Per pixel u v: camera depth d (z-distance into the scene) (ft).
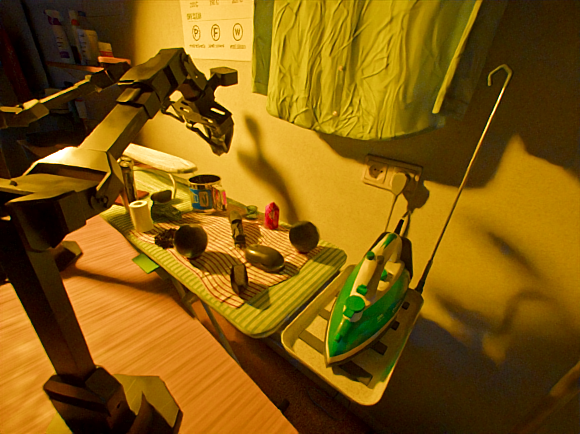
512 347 2.210
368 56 1.854
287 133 2.883
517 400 2.338
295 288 1.860
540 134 1.681
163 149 4.659
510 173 1.831
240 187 3.694
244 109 3.151
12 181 0.914
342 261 2.190
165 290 2.492
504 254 2.015
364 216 2.645
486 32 1.415
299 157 2.893
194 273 1.922
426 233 2.321
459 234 2.159
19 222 0.808
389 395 3.278
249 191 3.604
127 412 1.367
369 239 2.699
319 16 1.930
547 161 1.703
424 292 2.522
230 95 3.215
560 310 1.928
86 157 1.043
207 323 4.991
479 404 2.572
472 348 2.421
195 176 2.787
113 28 4.317
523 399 2.304
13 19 6.829
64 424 1.316
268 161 3.198
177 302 2.374
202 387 1.752
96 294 2.396
